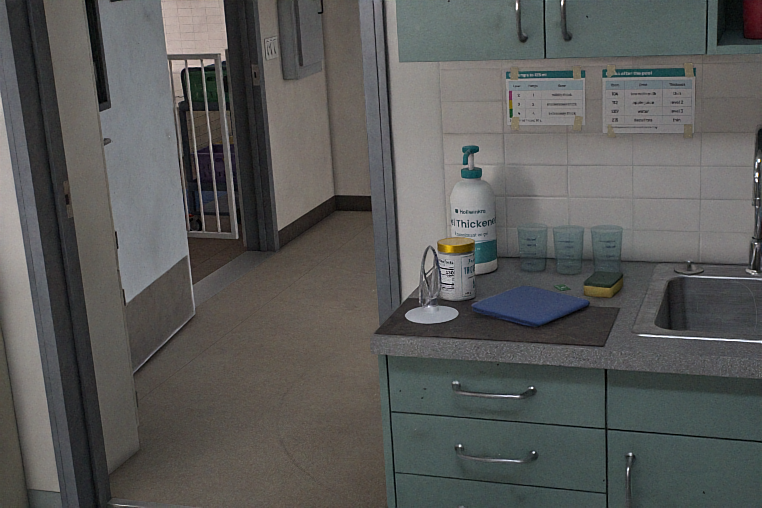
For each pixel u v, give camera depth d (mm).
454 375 2432
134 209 4850
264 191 6493
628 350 2258
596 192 2812
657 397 2303
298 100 6854
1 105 3300
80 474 3602
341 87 7235
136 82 4882
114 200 4657
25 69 3279
